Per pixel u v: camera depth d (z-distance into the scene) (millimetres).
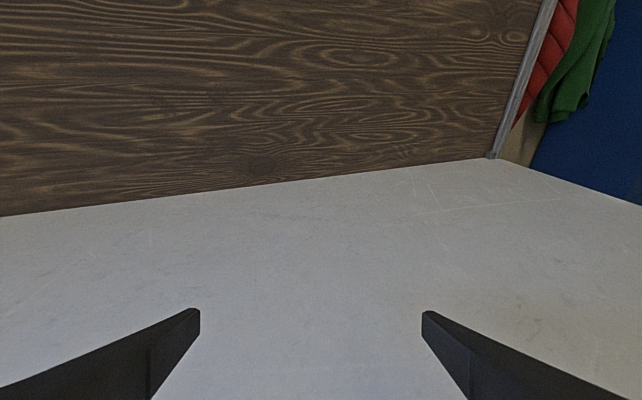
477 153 728
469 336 78
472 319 269
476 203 495
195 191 475
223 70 412
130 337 73
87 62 349
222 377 209
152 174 436
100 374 56
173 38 372
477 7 537
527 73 644
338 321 259
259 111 459
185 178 459
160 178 443
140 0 343
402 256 350
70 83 351
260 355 226
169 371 77
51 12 318
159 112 403
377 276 315
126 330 240
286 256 339
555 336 256
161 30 364
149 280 292
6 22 308
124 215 402
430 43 530
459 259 350
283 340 239
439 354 86
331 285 299
